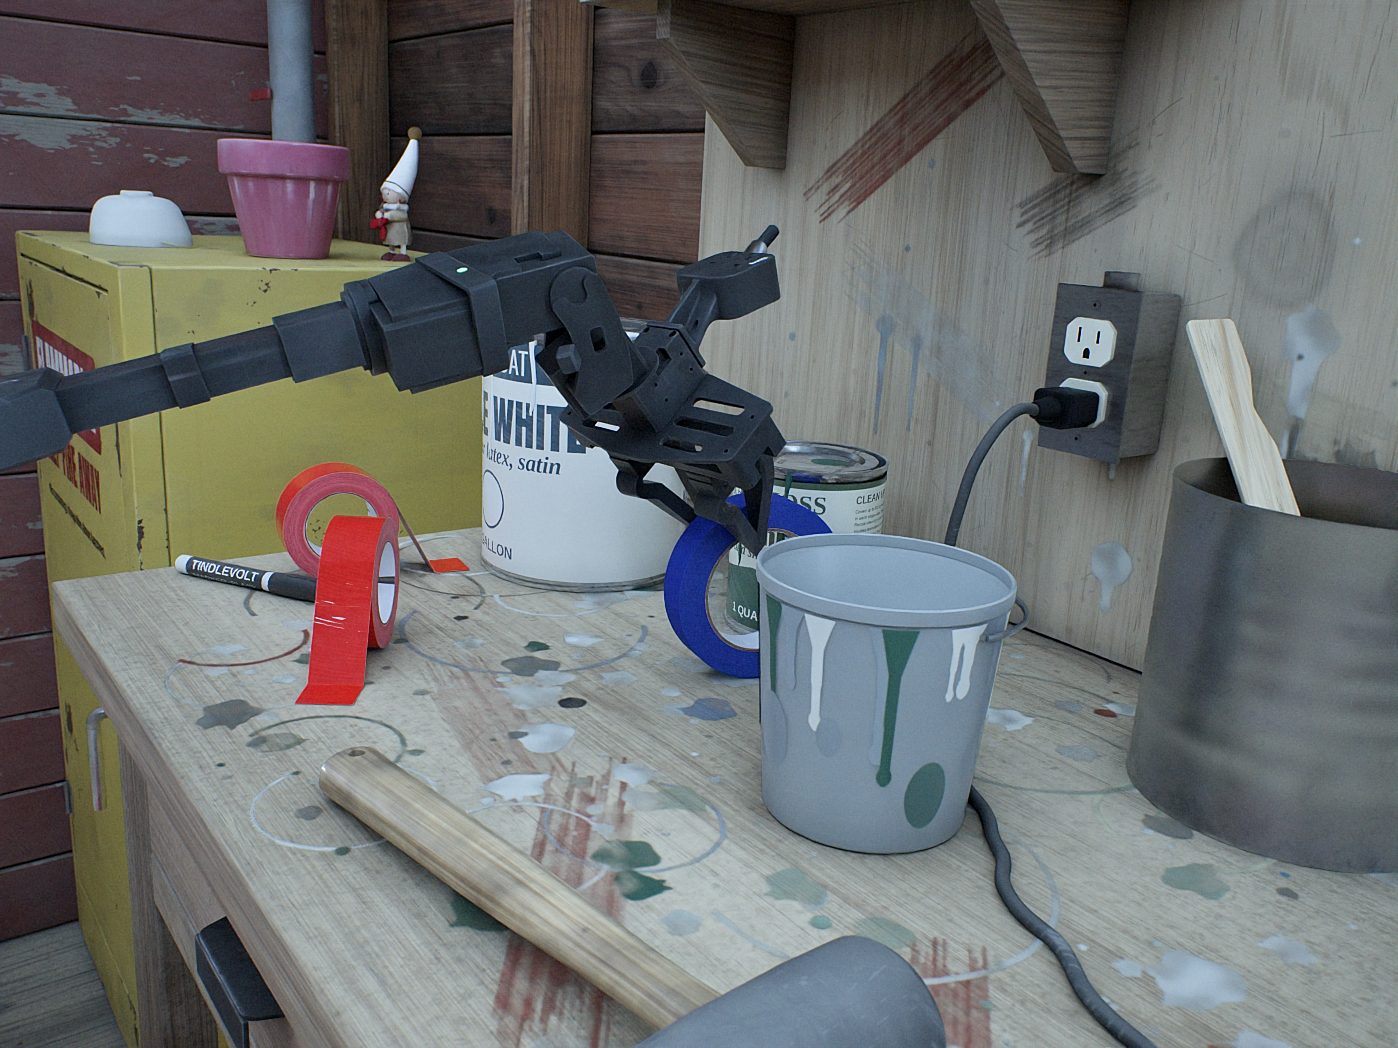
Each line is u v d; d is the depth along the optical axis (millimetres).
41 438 510
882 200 938
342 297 571
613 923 440
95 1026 1720
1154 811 617
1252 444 667
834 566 633
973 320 879
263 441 1273
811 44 981
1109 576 810
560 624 835
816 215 1000
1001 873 538
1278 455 666
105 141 1707
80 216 1711
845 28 949
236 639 776
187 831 593
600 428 719
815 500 786
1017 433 859
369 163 1899
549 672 751
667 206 1335
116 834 1527
